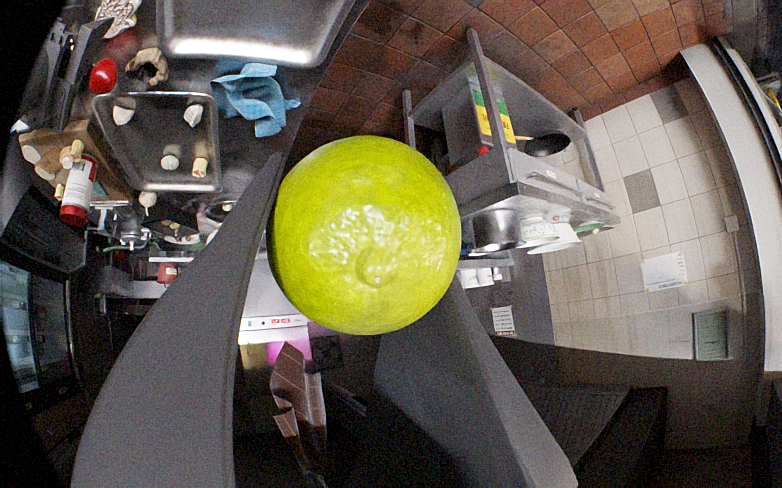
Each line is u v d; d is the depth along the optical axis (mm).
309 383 955
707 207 1252
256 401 2323
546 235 1112
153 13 100
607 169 1749
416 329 72
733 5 595
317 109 1459
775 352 762
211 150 413
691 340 1298
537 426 56
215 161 431
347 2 219
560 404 1758
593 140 1812
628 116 1598
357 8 247
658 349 1459
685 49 1077
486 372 57
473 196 1042
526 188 890
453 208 53
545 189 1045
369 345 3472
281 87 341
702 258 1282
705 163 1238
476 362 58
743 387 958
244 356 1883
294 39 262
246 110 314
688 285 1343
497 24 1065
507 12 991
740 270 1075
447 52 1229
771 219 839
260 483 1306
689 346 1303
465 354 60
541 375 2106
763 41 718
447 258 52
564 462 53
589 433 1438
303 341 2301
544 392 1934
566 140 1722
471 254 1556
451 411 58
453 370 61
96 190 263
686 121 1297
